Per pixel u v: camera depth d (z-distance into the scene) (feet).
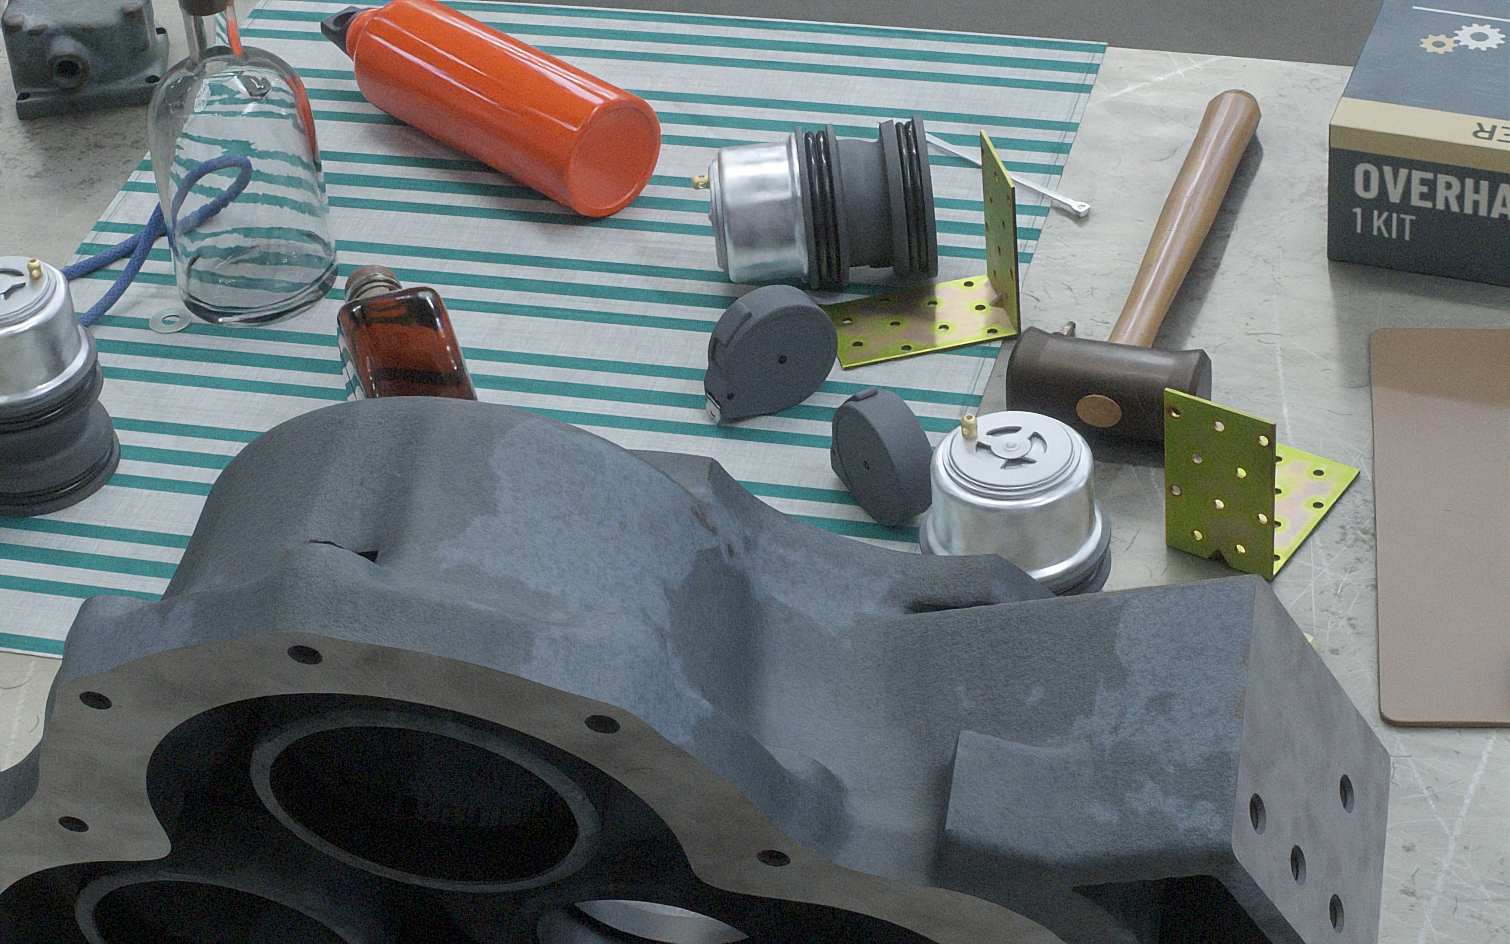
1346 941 4.021
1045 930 3.936
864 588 4.191
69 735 3.920
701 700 3.760
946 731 4.020
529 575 3.785
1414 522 5.661
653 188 6.654
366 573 3.700
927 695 4.062
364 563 3.710
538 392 6.153
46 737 3.933
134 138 6.972
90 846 4.148
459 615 3.666
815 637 4.134
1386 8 6.427
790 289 5.991
